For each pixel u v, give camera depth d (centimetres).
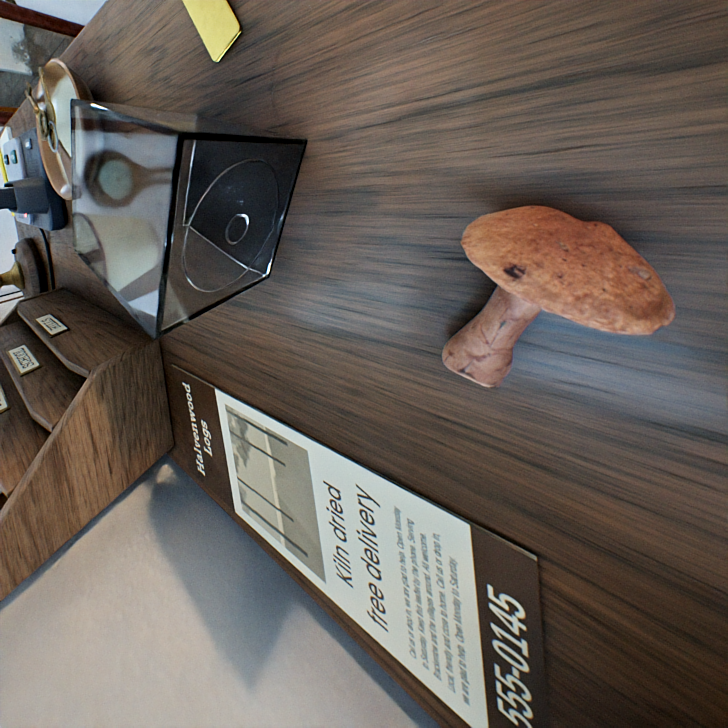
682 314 7.1
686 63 6.6
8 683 17.2
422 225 10.6
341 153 12.2
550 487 9.3
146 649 17.9
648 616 8.3
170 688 16.4
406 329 11.5
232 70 15.5
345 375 13.7
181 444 25.9
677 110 6.7
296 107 13.3
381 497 13.2
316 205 13.4
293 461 16.6
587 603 9.1
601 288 6.1
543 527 9.6
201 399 22.2
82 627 19.1
